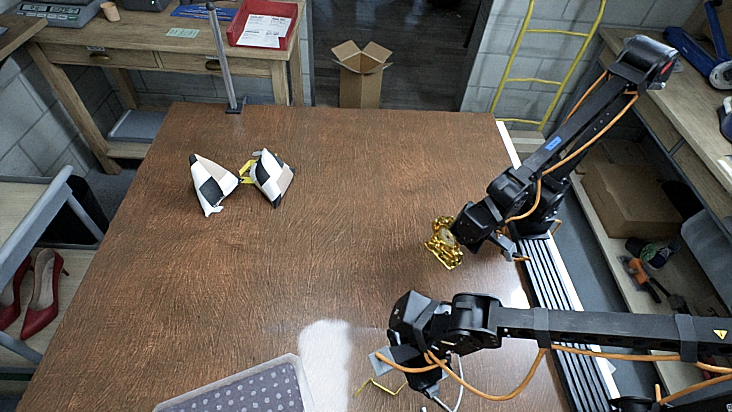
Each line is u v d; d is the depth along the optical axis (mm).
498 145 1452
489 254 1119
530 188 805
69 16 1640
